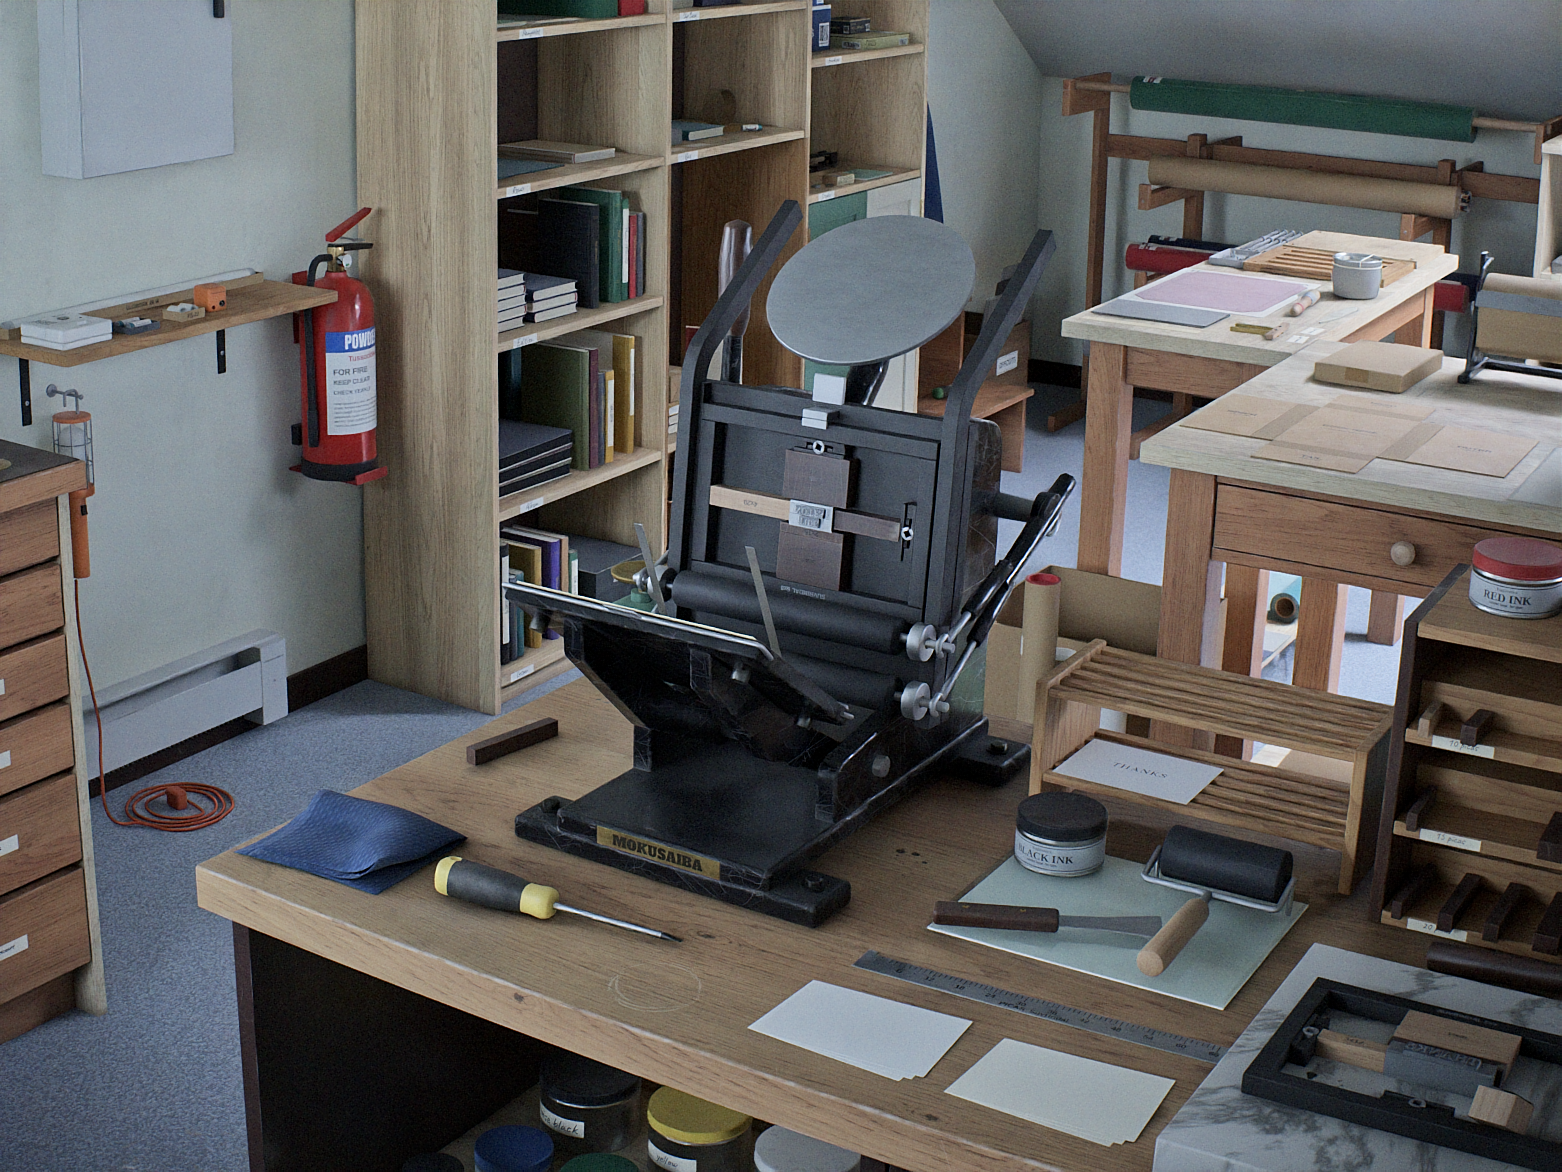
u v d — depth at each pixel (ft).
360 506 14.951
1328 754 5.763
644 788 6.222
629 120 15.475
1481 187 19.744
